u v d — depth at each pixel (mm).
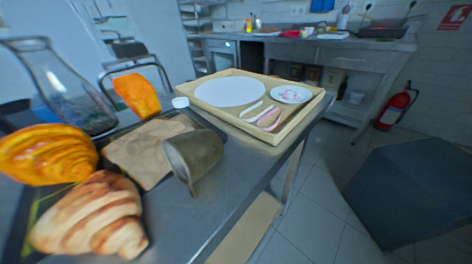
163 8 2320
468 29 1094
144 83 320
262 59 2287
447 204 530
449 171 635
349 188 978
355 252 813
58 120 570
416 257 787
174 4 2408
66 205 143
